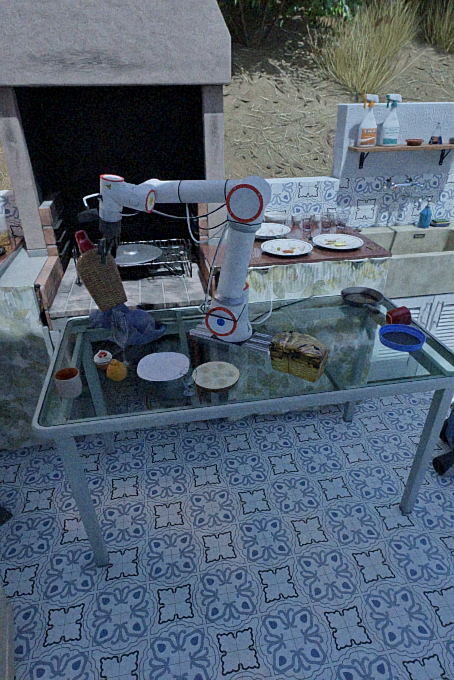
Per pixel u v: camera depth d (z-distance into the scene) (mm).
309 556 1792
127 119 2466
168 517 1965
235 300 1516
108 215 1518
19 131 2017
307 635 1533
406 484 1920
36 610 1616
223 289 1502
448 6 3738
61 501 2047
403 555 1792
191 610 1611
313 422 2516
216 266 2035
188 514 1977
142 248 2417
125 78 1949
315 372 1498
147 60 1932
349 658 1469
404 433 2427
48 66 1877
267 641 1517
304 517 1956
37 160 2288
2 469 2226
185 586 1689
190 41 1926
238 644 1510
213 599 1645
